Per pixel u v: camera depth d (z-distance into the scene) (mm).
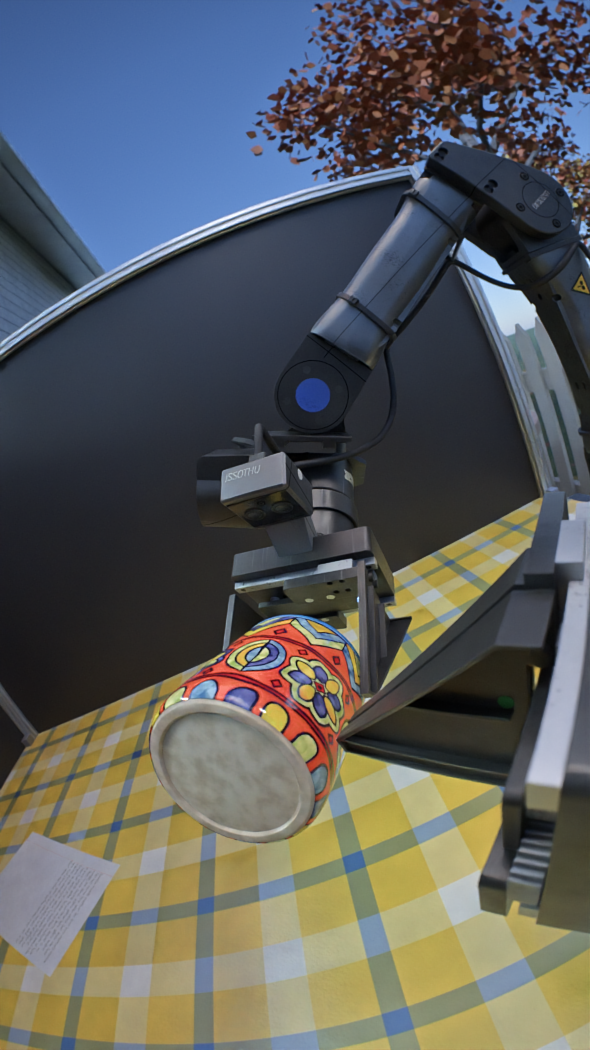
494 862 73
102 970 221
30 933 265
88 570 642
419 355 611
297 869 282
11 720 678
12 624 649
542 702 81
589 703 54
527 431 645
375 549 270
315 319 580
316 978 188
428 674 106
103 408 577
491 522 703
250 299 560
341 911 233
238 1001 183
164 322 554
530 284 270
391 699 123
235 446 620
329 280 564
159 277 532
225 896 276
